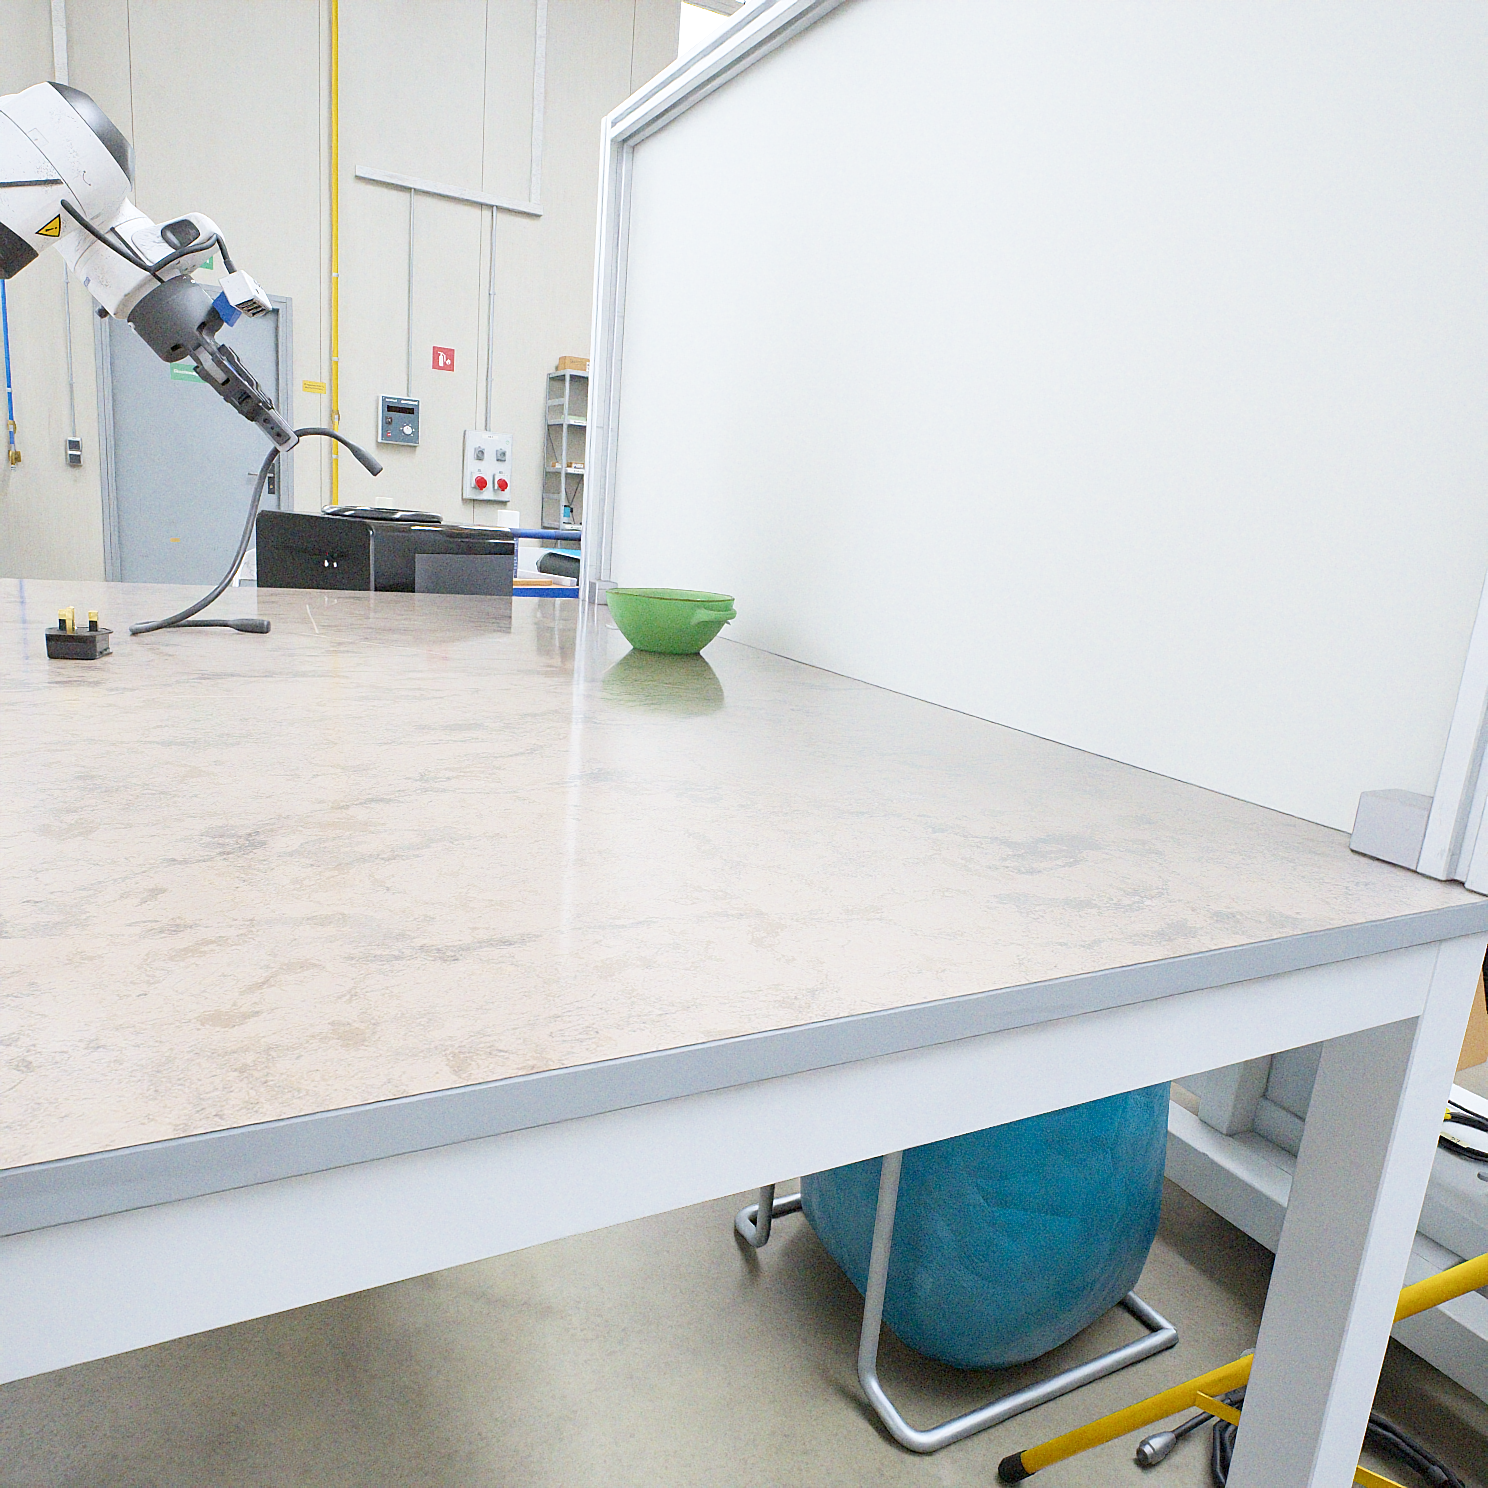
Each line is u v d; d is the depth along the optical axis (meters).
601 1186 0.339
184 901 0.406
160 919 0.388
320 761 0.622
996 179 0.909
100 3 5.799
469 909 0.421
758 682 1.046
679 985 0.370
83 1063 0.292
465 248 6.952
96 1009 0.321
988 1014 0.389
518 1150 0.321
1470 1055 2.302
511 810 0.557
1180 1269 1.593
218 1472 1.144
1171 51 0.749
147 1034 0.310
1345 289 0.644
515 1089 0.305
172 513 6.585
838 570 1.143
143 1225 0.274
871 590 1.090
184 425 6.508
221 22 6.070
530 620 1.405
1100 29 0.804
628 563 1.668
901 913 0.456
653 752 0.714
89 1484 1.119
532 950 0.388
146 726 0.671
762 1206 1.501
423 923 0.404
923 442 1.008
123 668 0.852
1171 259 0.754
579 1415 1.253
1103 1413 1.318
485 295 7.076
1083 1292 1.288
